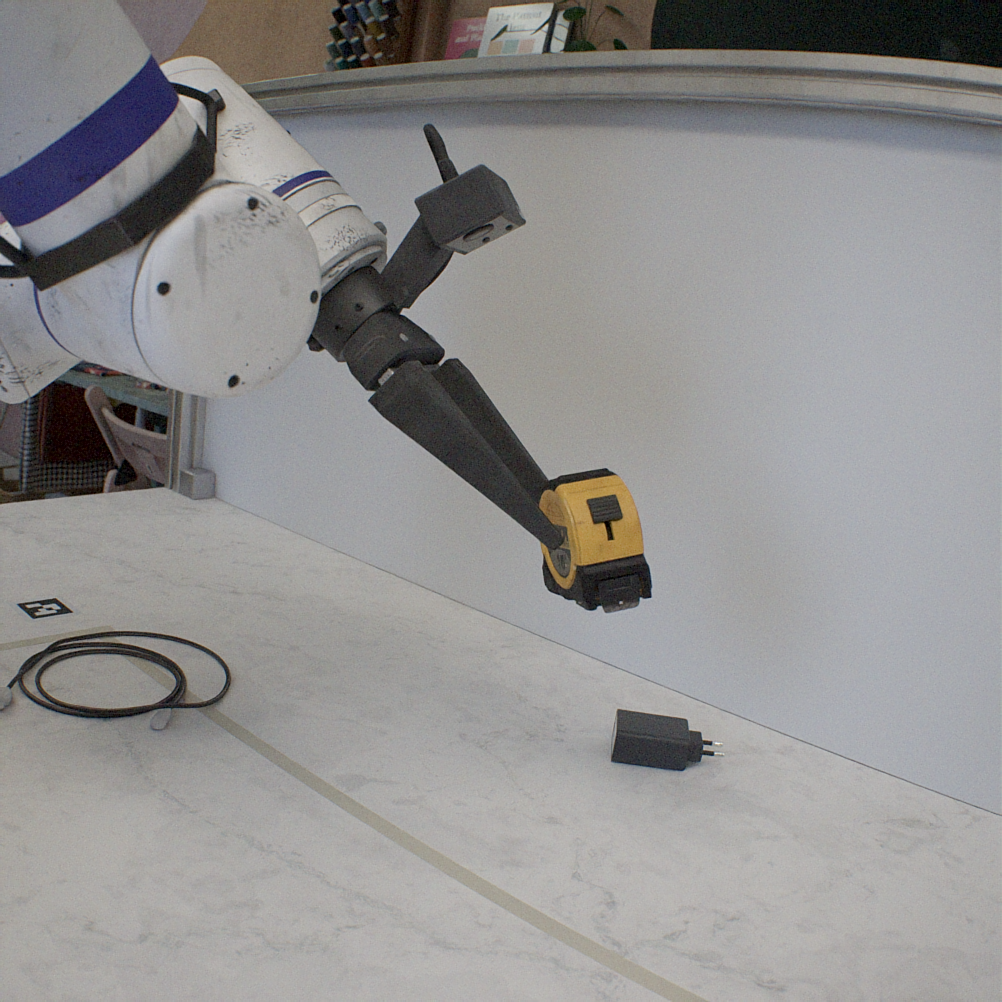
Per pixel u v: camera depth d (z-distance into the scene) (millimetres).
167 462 1433
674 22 1927
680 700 920
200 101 577
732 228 855
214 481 1416
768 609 868
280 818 646
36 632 875
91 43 367
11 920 482
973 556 739
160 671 840
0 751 659
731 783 767
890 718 797
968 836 698
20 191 388
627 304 936
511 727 828
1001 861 660
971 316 721
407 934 543
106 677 811
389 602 1090
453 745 784
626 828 687
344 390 1214
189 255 420
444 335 1096
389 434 1167
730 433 878
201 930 515
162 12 3096
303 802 670
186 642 903
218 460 1412
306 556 1212
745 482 872
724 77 797
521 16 2141
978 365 722
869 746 811
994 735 734
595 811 707
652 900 602
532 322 1013
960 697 753
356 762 737
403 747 770
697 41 1899
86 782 644
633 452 948
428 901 578
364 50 2358
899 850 677
